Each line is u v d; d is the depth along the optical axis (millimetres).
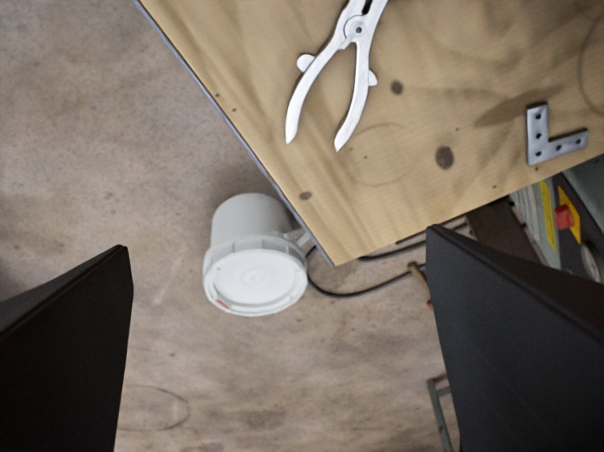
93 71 1212
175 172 1479
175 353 2232
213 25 303
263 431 2955
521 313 68
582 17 295
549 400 60
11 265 1738
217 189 1538
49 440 75
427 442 3343
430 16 302
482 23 304
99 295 98
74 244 1679
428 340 2284
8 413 65
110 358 101
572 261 814
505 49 319
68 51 1163
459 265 91
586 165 648
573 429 54
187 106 1313
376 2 289
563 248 848
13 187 1473
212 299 1507
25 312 74
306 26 307
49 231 1625
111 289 104
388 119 364
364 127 368
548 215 886
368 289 1953
